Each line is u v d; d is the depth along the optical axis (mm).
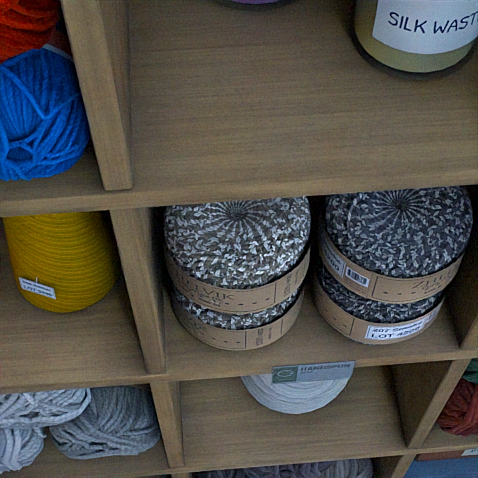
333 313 757
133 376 778
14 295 821
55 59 487
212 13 609
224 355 788
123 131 488
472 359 872
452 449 1048
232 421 1057
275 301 696
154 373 779
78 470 1026
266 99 568
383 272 664
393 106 564
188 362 784
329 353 788
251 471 1134
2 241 852
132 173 534
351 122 557
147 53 589
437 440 1043
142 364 783
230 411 1063
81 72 438
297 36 597
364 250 663
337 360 785
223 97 569
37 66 475
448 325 802
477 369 883
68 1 398
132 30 600
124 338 797
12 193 530
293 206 676
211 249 655
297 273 686
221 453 1036
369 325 737
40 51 482
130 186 527
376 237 660
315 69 581
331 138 551
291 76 578
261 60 585
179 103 566
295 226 667
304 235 677
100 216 757
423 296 694
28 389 781
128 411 939
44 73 475
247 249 656
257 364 783
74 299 781
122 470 1026
